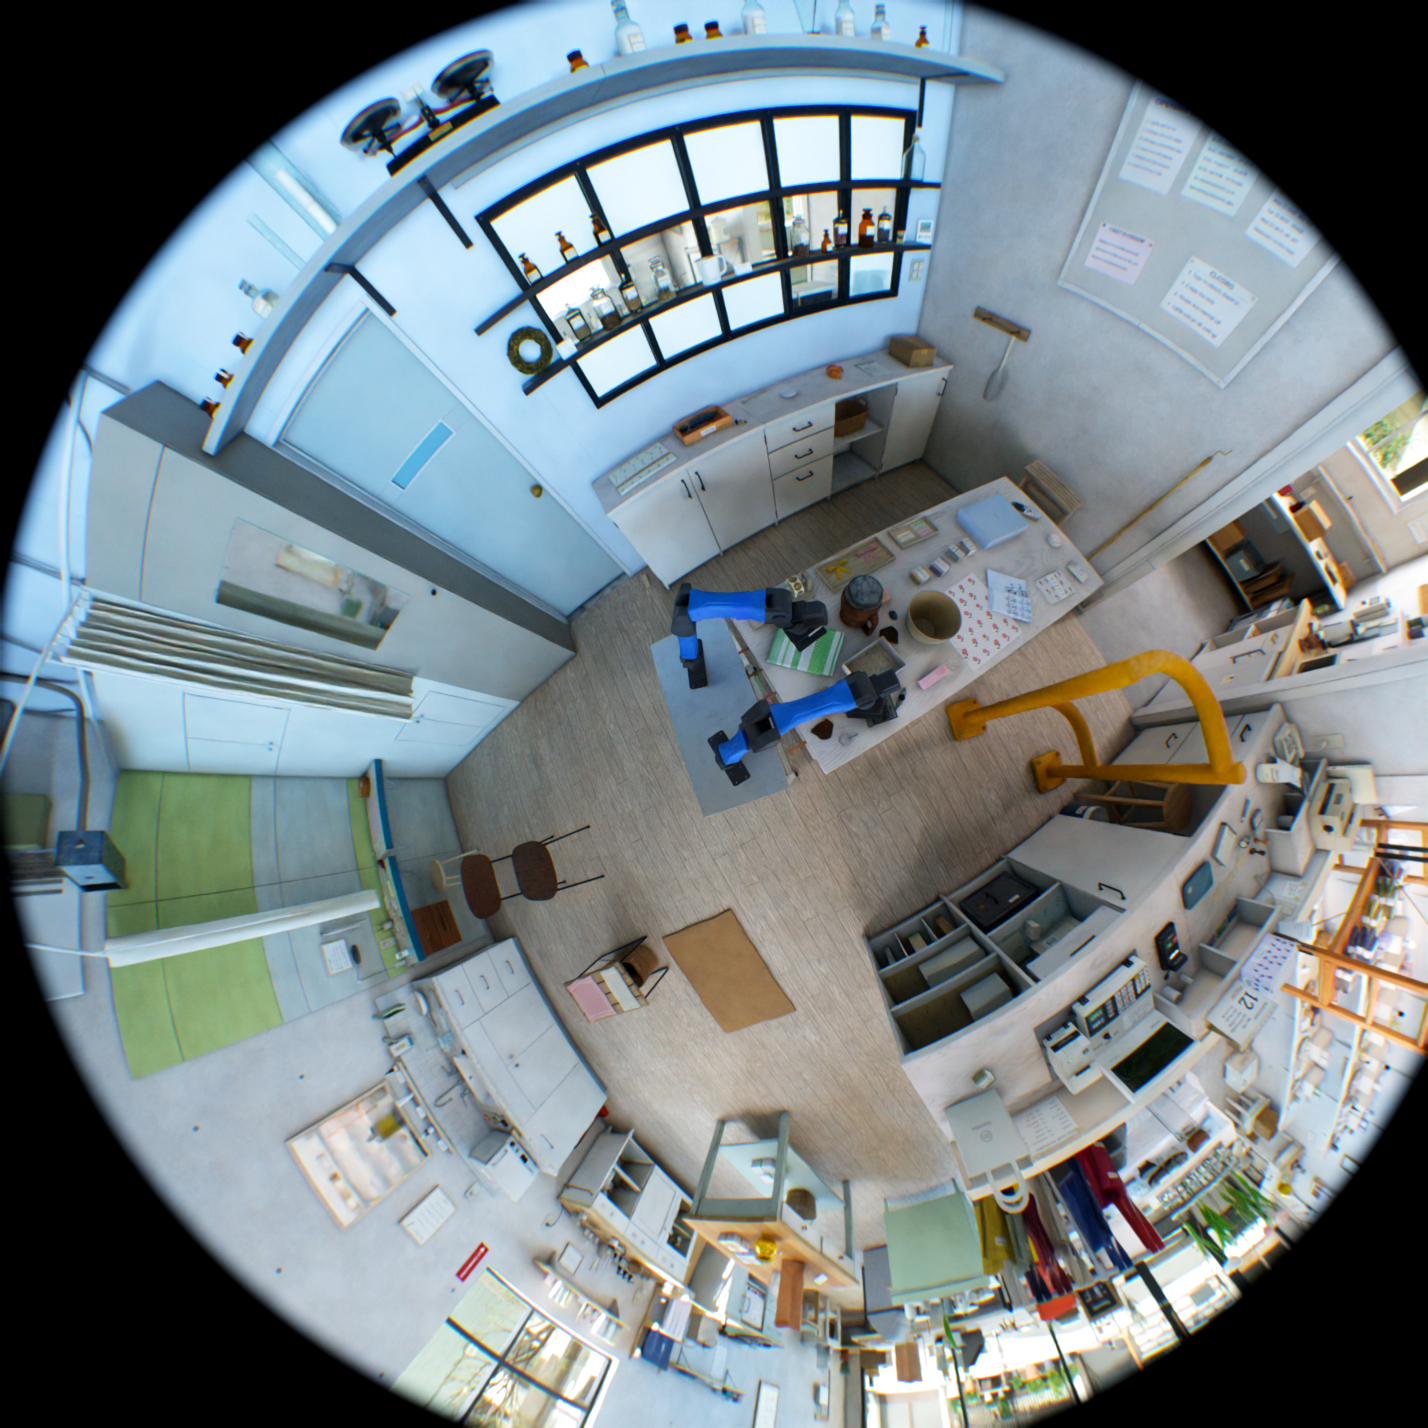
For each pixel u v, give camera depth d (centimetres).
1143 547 77.3
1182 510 51.6
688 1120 142.7
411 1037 91.6
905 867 150.1
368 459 57.9
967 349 88.3
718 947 163.7
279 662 57.3
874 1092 124.2
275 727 75.6
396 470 70.2
